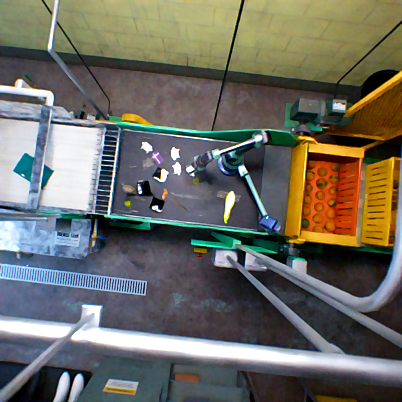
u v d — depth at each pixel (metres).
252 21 2.103
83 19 2.289
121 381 2.302
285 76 2.800
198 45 2.465
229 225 1.987
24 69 3.011
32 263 2.896
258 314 2.887
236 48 2.447
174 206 1.991
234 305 2.890
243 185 2.004
